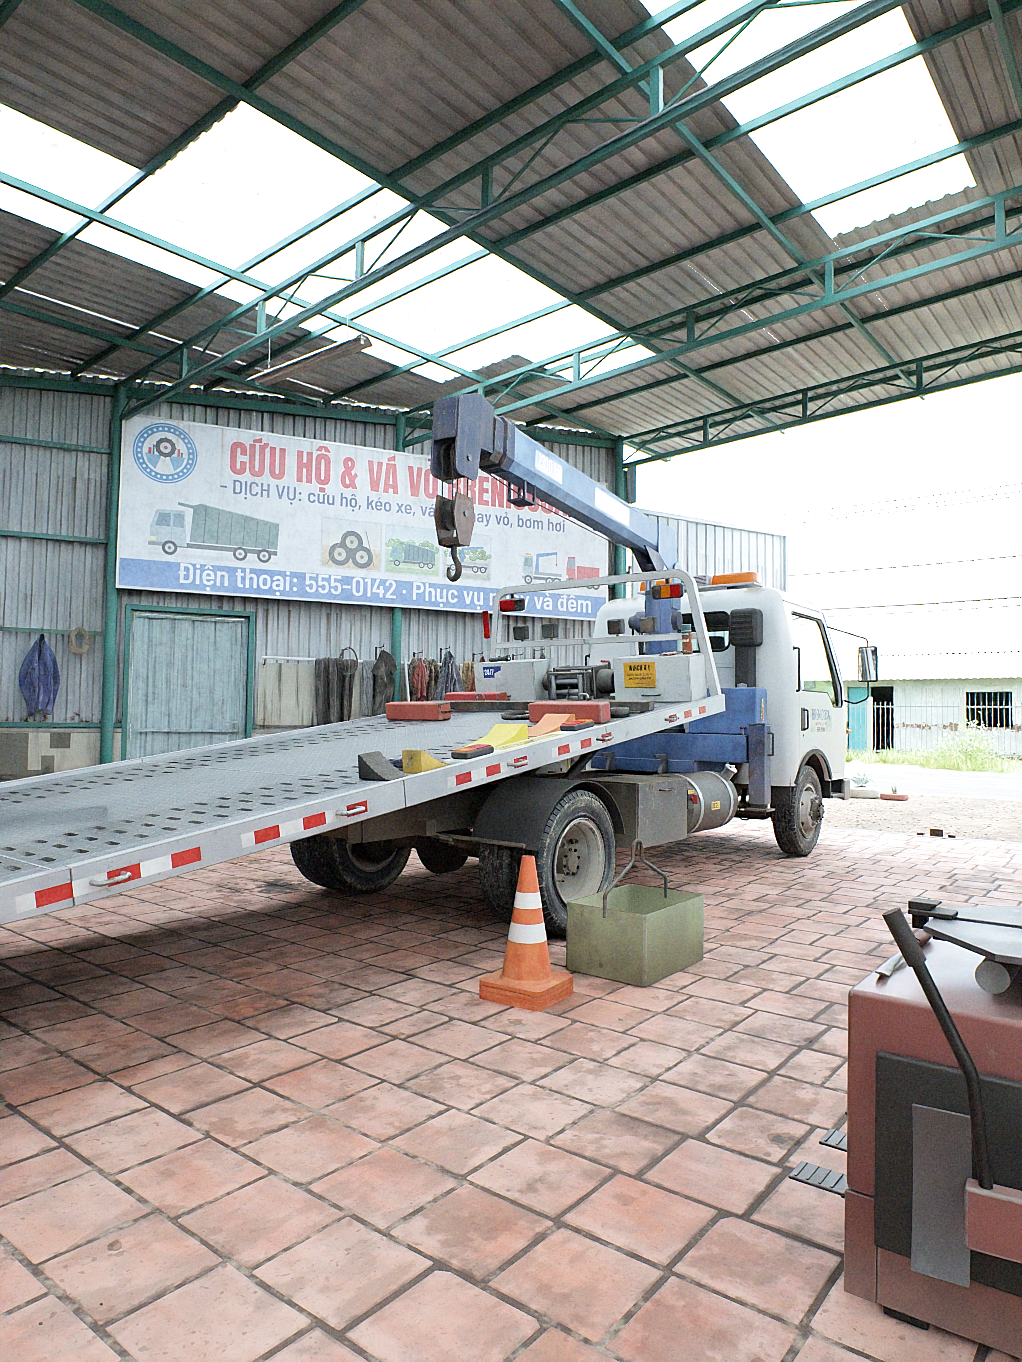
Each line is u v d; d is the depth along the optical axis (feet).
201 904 16.417
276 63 14.611
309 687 29.589
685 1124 7.738
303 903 16.667
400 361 27.742
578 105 15.616
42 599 26.468
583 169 15.600
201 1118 7.714
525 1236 6.017
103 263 20.923
